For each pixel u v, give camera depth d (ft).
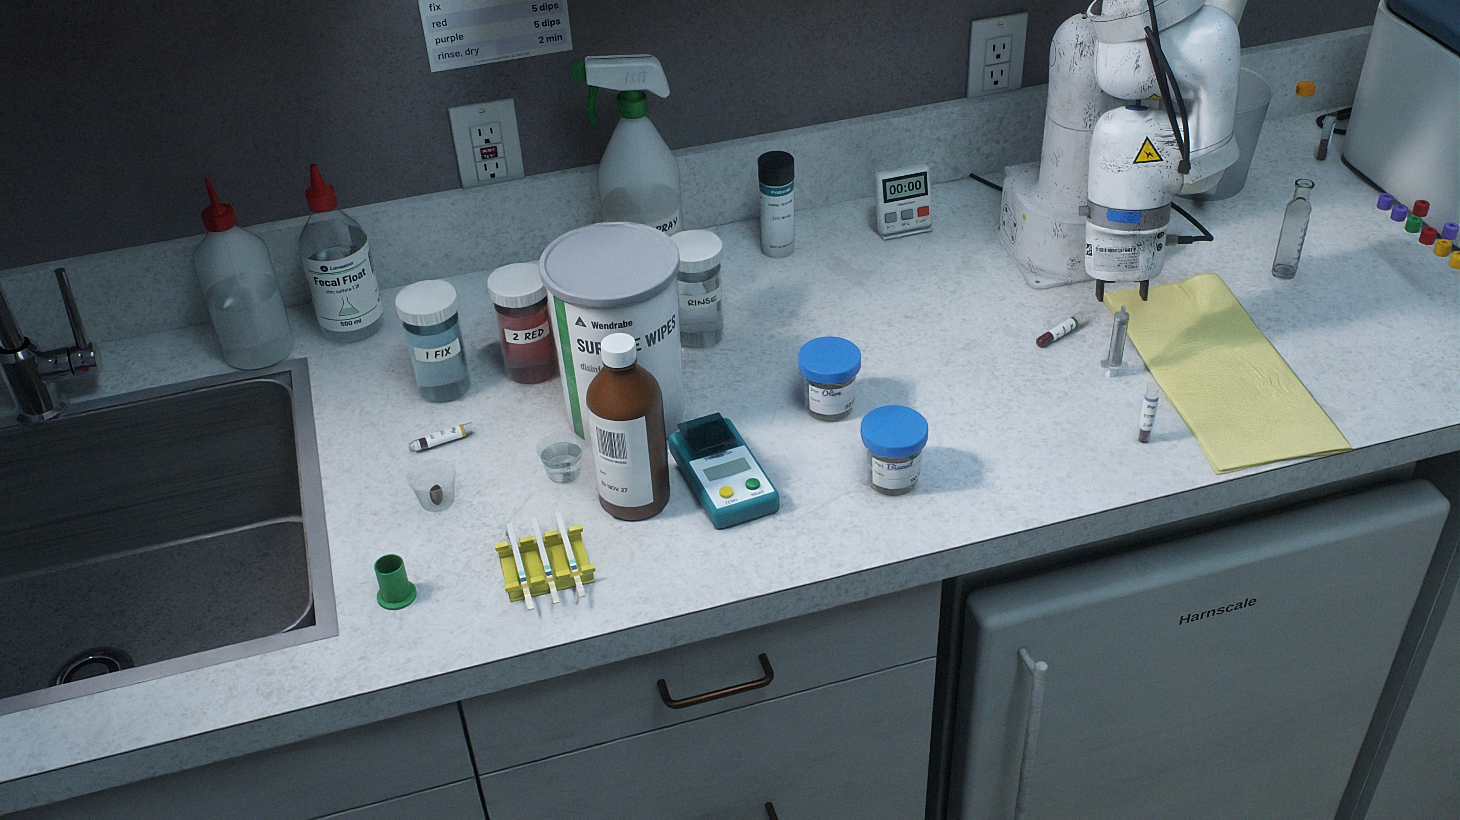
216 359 5.056
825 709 4.619
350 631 4.049
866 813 5.042
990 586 4.710
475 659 3.954
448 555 4.268
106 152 4.805
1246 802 5.747
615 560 4.229
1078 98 4.861
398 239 5.248
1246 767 5.582
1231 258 5.323
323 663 3.962
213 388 4.934
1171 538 4.894
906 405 4.732
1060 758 5.161
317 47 4.799
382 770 4.184
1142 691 5.056
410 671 3.929
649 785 4.590
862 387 4.812
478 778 4.421
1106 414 4.662
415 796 4.295
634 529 4.326
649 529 4.324
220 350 5.096
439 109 5.056
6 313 4.600
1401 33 5.304
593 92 4.875
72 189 4.847
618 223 4.503
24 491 4.948
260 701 3.866
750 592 4.112
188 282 5.109
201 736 3.803
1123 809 5.502
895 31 5.396
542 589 4.123
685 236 4.875
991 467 4.485
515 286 4.679
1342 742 5.682
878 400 4.757
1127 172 4.376
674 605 4.083
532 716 4.232
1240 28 5.848
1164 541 4.884
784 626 4.318
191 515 5.197
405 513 4.415
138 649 4.843
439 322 4.614
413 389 4.887
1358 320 5.004
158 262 5.030
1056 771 5.205
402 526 4.371
